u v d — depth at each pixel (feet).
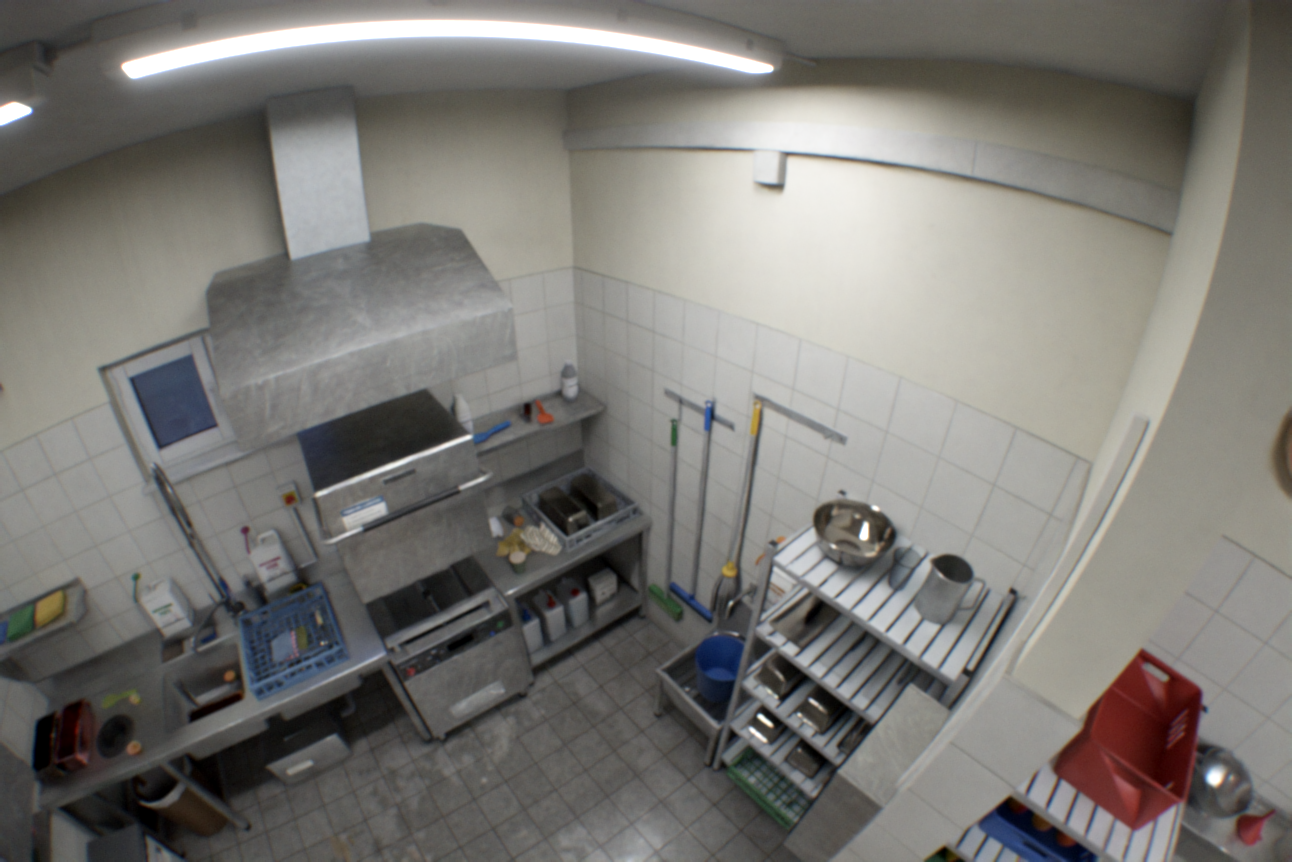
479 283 5.443
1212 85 1.156
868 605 4.677
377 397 4.835
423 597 8.338
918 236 4.258
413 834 7.011
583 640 10.853
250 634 7.008
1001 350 4.005
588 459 11.022
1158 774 2.440
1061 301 3.398
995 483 4.416
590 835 7.269
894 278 4.632
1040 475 4.000
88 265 4.067
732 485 7.664
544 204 8.122
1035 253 3.436
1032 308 3.634
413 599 8.663
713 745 7.833
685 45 3.240
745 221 5.814
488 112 6.769
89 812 4.530
